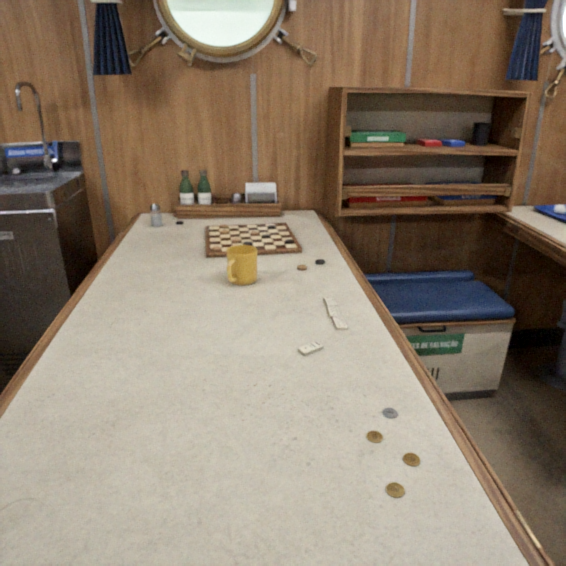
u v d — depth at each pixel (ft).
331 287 3.883
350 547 1.696
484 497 1.900
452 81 5.826
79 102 5.478
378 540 1.723
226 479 2.000
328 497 1.914
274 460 2.104
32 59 5.229
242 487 1.960
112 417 2.364
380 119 5.907
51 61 5.259
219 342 3.052
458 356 5.958
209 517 1.818
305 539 1.729
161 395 2.535
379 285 6.333
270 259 4.495
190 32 5.161
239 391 2.570
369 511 1.848
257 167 6.009
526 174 6.435
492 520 1.793
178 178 5.971
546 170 6.439
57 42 5.187
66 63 5.287
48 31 5.133
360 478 2.008
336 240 5.053
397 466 2.072
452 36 5.603
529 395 6.429
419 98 5.848
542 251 5.256
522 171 6.411
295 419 2.360
